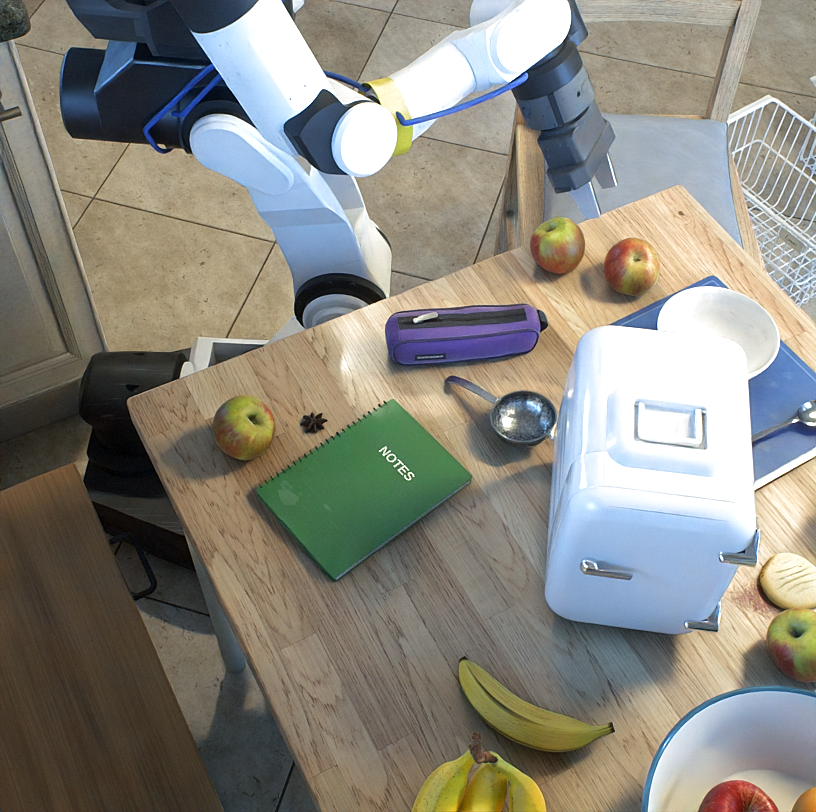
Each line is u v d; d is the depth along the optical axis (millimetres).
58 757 1434
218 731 1927
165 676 1500
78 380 2355
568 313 1491
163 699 1480
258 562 1264
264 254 2579
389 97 1221
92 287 2507
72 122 1431
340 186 1631
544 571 1267
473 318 1409
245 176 1452
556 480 1188
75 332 2133
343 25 3080
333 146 1169
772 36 3092
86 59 1418
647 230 1584
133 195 2678
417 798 1078
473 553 1278
